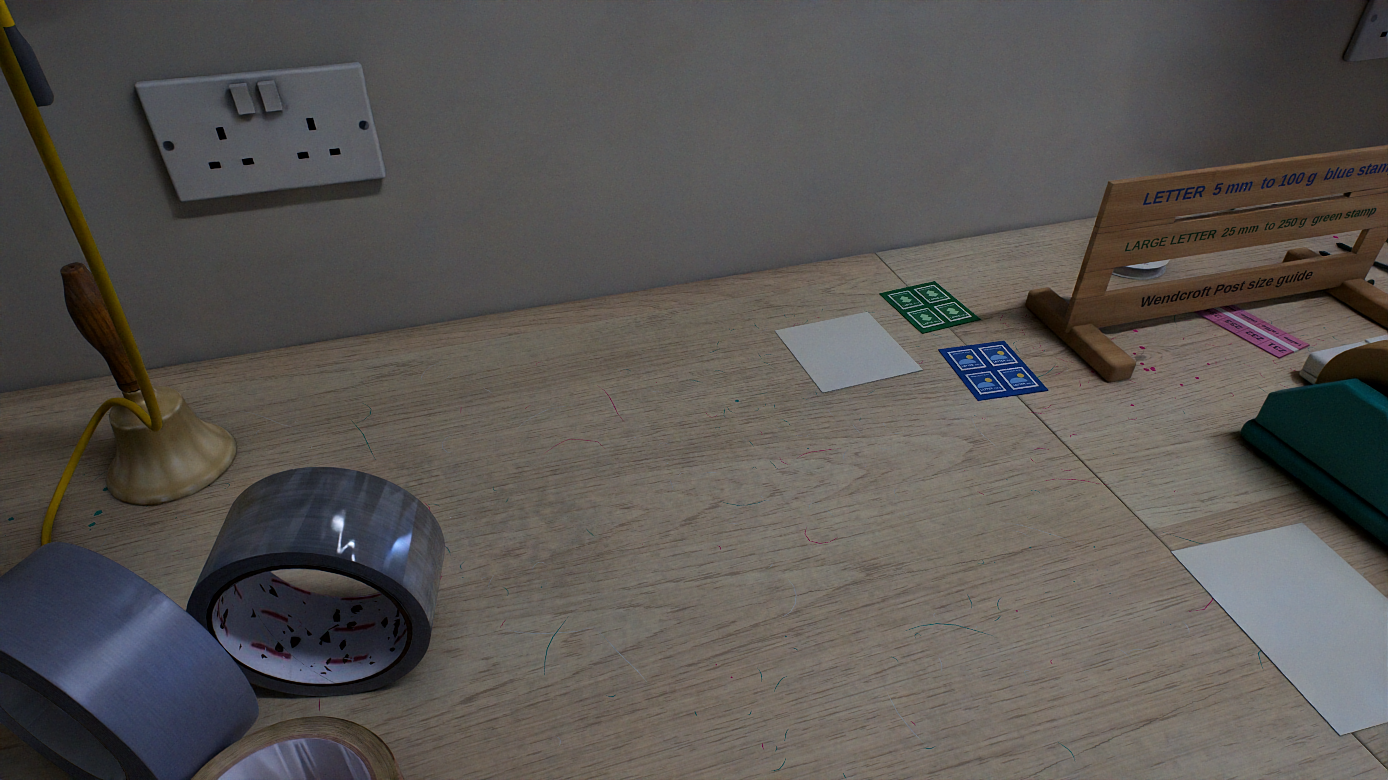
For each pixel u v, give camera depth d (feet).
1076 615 1.657
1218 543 1.798
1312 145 3.128
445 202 2.282
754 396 2.196
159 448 1.875
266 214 2.162
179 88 1.915
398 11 1.982
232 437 2.052
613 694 1.523
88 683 1.120
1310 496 1.911
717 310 2.517
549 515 1.866
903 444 2.050
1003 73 2.562
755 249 2.667
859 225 2.732
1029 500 1.902
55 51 1.832
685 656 1.584
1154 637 1.617
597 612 1.663
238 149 2.026
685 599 1.687
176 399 1.901
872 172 2.629
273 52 1.955
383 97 2.082
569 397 2.193
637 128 2.321
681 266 2.622
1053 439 2.064
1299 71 2.902
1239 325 2.445
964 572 1.741
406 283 2.385
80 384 2.237
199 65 1.927
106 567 1.213
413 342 2.388
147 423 1.688
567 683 1.540
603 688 1.532
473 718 1.486
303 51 1.972
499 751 1.438
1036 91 2.634
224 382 2.244
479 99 2.152
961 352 2.341
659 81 2.263
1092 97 2.710
